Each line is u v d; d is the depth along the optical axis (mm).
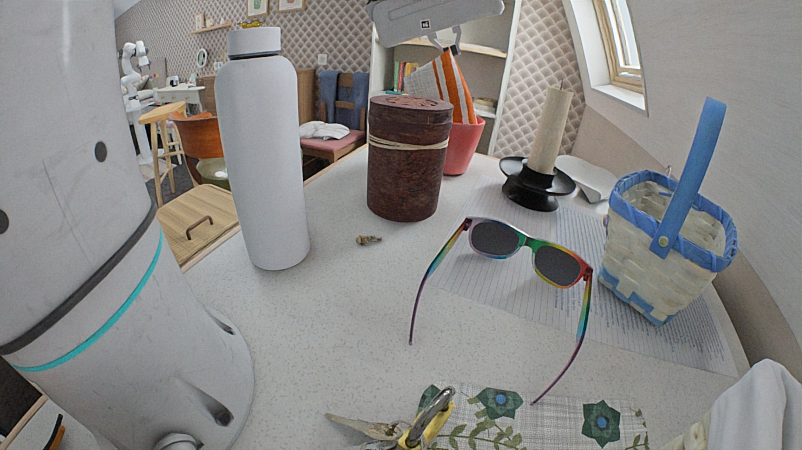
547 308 257
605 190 497
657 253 197
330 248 307
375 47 1526
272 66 179
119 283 77
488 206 414
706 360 183
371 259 299
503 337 228
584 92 1418
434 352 214
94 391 62
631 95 802
